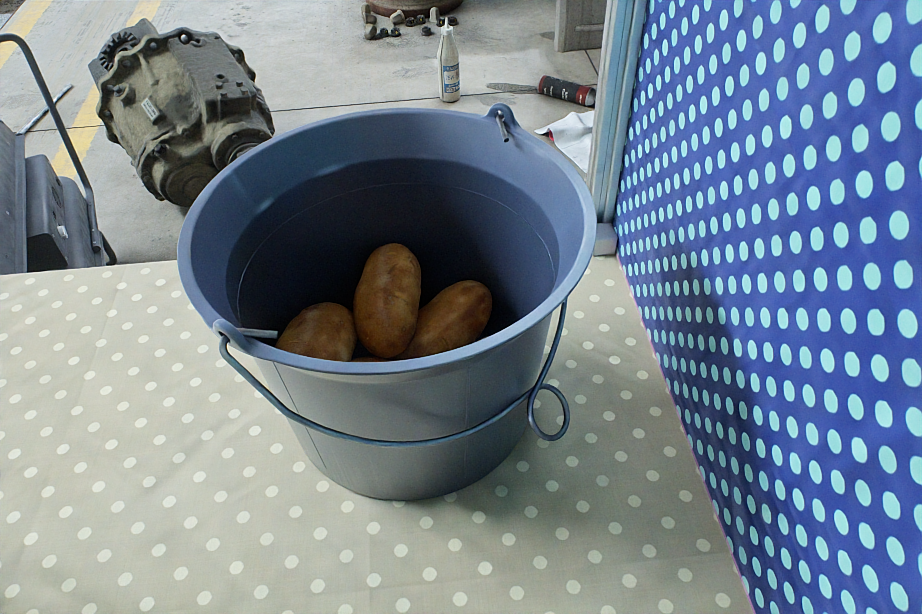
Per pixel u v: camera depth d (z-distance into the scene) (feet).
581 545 1.900
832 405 1.323
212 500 2.035
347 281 2.365
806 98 1.317
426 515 1.978
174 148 6.631
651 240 2.289
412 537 1.933
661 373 2.307
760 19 1.461
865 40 1.133
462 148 2.090
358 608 1.802
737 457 1.772
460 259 2.343
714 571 1.838
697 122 1.833
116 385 2.350
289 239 2.115
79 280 2.728
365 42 9.797
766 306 1.547
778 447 1.550
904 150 1.065
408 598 1.815
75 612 1.819
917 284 1.063
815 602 1.451
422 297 2.495
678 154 1.986
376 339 2.071
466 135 2.071
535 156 1.946
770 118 1.456
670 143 2.040
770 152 1.469
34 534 1.978
